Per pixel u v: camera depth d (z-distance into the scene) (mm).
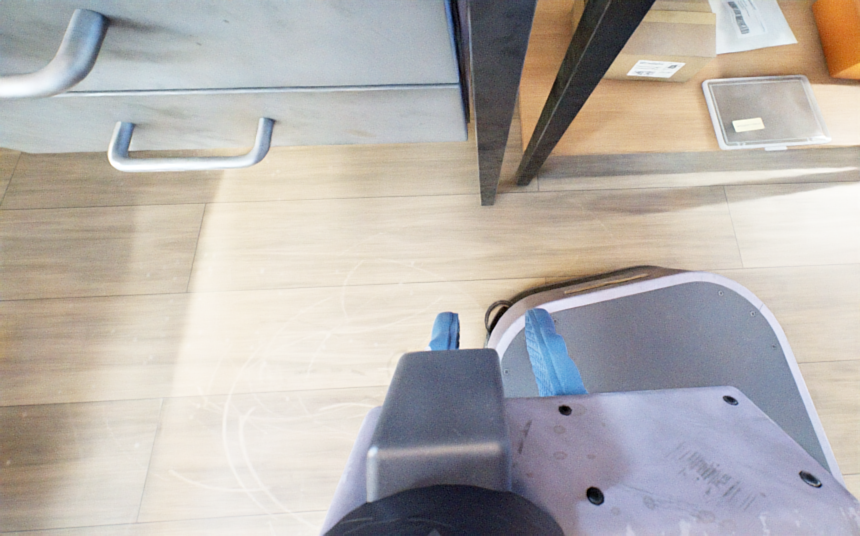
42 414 633
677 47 608
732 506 78
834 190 807
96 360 661
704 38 610
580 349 460
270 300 701
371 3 127
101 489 602
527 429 99
